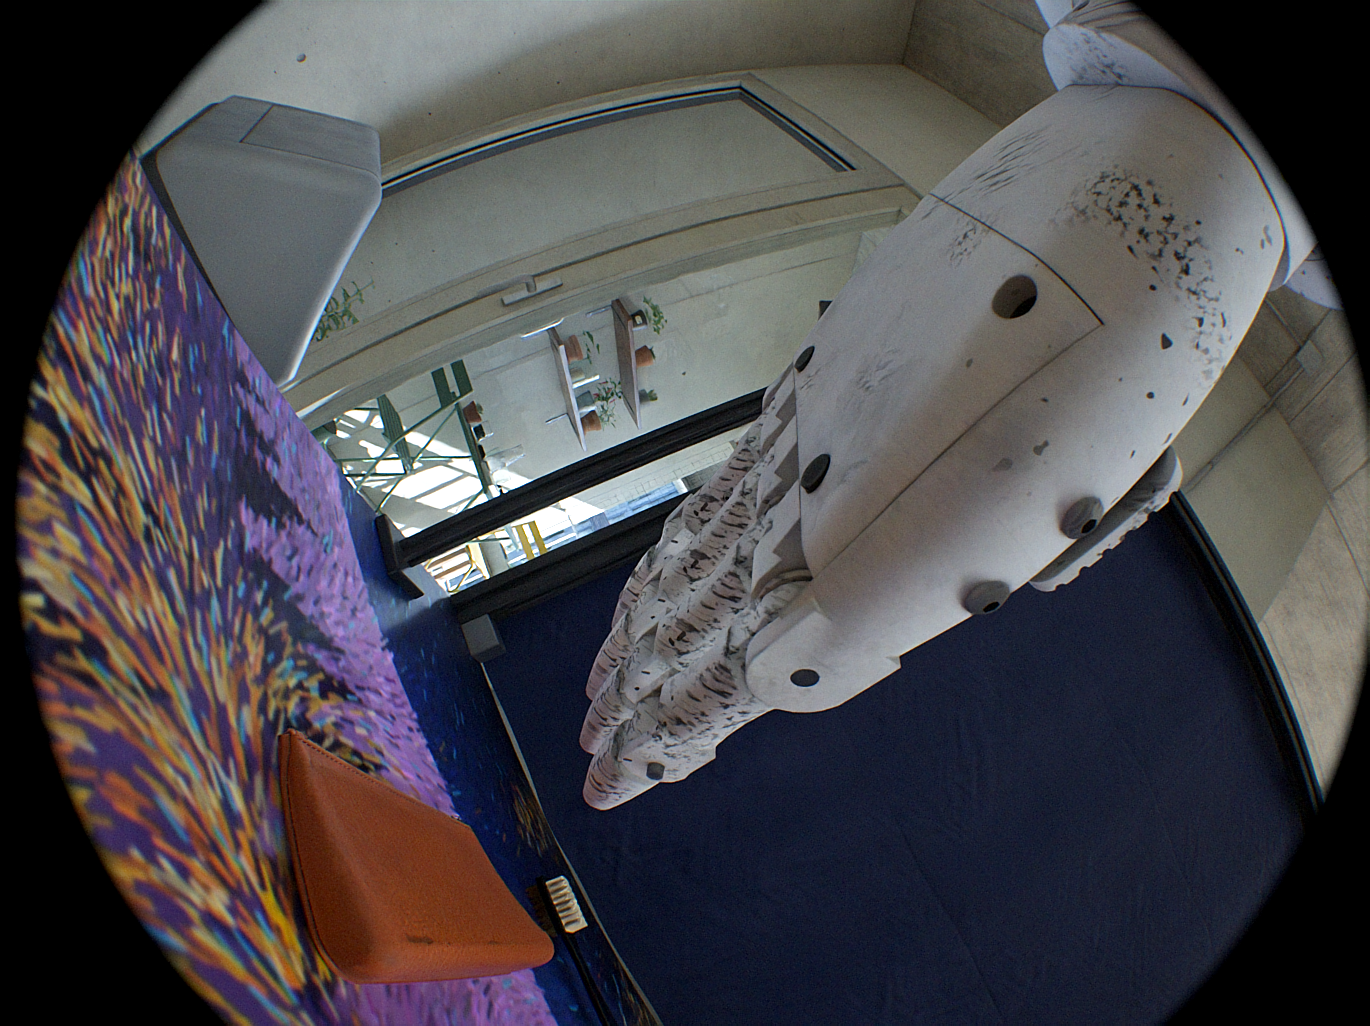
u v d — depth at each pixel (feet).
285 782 0.582
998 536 0.198
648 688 0.358
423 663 1.500
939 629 0.235
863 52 6.514
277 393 1.084
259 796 0.527
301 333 1.915
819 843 2.004
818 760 2.163
